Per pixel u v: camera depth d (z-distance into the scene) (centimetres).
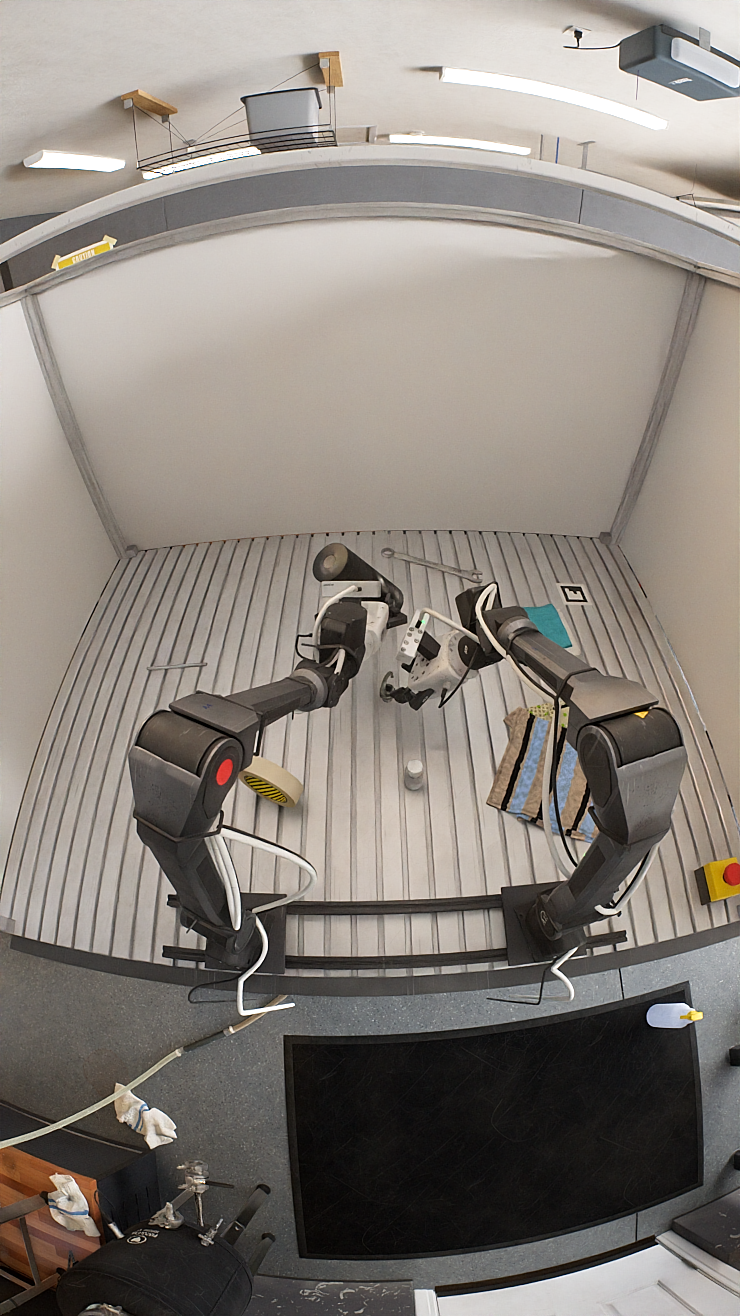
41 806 76.9
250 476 104.8
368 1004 134.2
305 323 73.5
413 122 149.9
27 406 66.8
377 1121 110.9
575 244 56.4
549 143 161.9
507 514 117.6
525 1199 91.6
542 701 92.7
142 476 100.2
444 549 117.4
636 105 64.7
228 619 103.7
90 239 70.1
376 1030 129.3
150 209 67.9
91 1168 70.5
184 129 111.3
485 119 132.7
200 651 98.3
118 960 62.7
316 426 94.9
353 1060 122.8
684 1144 95.2
